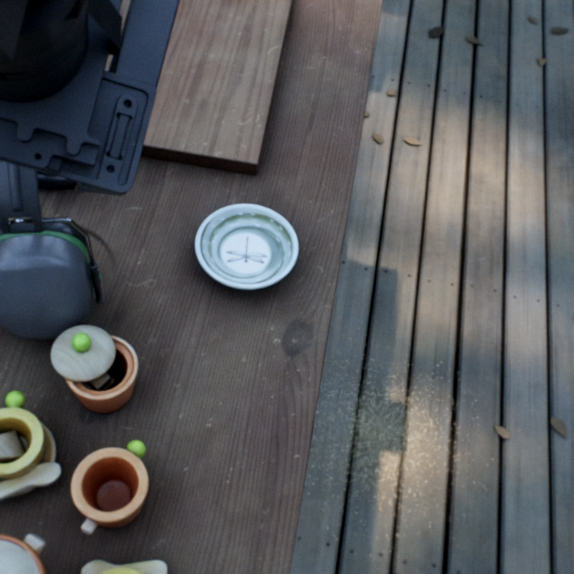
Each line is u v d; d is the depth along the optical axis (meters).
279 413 0.669
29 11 0.224
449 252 1.753
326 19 0.952
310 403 0.677
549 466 1.516
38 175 0.755
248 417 0.664
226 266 0.733
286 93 0.877
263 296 0.730
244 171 0.804
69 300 0.621
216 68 0.860
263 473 0.639
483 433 1.524
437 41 2.138
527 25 2.211
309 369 0.694
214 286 0.731
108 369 0.623
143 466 0.591
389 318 1.645
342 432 1.496
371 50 0.929
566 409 1.569
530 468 1.494
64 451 0.633
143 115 0.353
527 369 1.610
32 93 0.307
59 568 0.585
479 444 1.511
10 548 0.517
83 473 0.583
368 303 1.660
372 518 1.413
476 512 1.437
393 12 2.186
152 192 0.783
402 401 1.544
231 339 0.703
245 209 0.757
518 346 1.637
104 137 0.349
